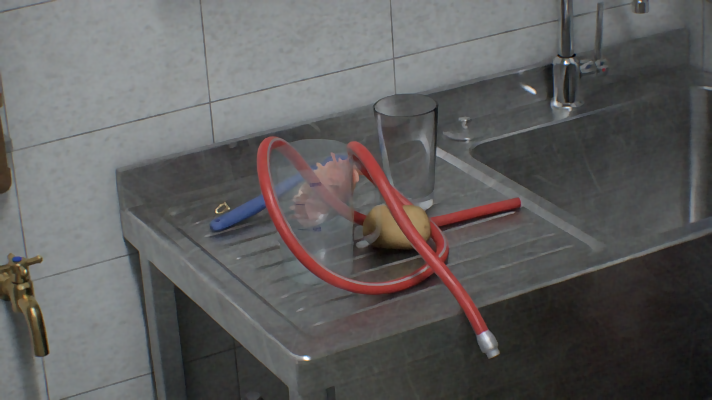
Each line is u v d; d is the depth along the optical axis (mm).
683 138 2866
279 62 2588
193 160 2551
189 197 2550
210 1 2501
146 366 2650
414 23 2677
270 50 2574
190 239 2421
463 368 2219
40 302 2529
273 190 2197
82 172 2493
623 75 2881
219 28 2522
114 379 2631
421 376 2191
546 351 2277
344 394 2143
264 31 2558
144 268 2542
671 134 2853
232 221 2451
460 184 2550
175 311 2568
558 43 2819
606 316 2308
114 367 2624
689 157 2880
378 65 2671
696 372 2426
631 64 2881
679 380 2415
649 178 2856
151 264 2523
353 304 2228
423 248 2185
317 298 2249
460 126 2715
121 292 2588
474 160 2611
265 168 2209
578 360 2310
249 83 2575
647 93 2822
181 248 2393
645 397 2394
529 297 2225
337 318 2195
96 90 2462
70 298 2550
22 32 2379
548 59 2820
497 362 2243
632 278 2299
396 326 2151
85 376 2605
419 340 2163
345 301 2237
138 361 2641
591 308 2290
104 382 2624
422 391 2200
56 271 2525
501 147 2698
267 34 2563
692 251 2336
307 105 2635
